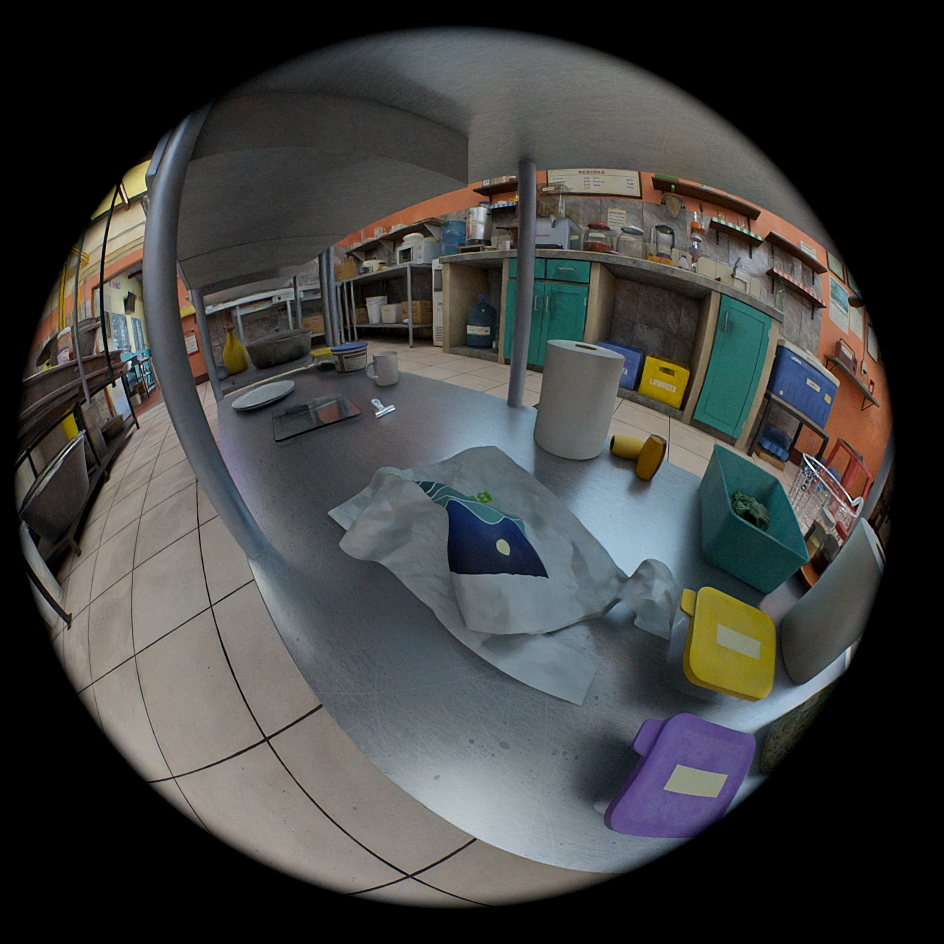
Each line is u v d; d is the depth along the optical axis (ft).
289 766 0.551
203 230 0.665
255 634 1.172
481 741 0.448
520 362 1.975
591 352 1.206
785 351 1.822
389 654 0.663
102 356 1.903
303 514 1.138
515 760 0.391
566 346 1.283
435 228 7.209
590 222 4.444
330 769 0.611
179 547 1.574
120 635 0.596
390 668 0.625
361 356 3.092
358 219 1.488
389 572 0.916
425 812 0.474
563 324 4.918
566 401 1.378
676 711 0.384
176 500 2.086
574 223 4.203
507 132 0.677
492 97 0.354
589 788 0.268
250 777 0.382
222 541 1.742
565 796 0.265
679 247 3.304
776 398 2.276
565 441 1.498
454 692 0.573
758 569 0.601
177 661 0.778
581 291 4.270
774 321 1.735
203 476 0.656
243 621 1.222
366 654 0.655
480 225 5.371
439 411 2.107
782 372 2.043
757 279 2.130
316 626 0.709
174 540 1.622
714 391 3.274
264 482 1.327
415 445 1.663
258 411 2.281
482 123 0.605
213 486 0.694
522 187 1.164
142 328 9.211
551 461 1.527
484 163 1.116
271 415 2.162
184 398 0.523
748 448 3.377
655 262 2.951
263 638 1.166
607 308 4.982
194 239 0.697
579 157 0.796
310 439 1.744
